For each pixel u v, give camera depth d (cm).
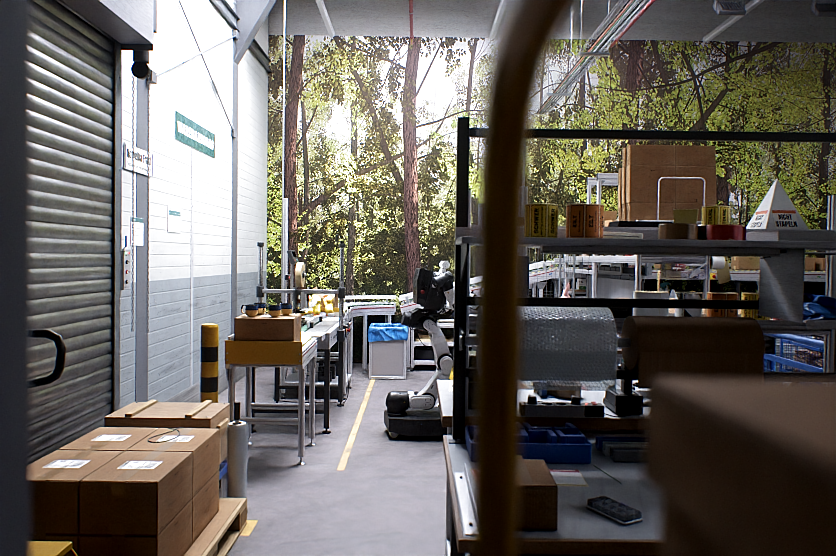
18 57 27.7
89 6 366.9
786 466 14.1
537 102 901.6
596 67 900.5
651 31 899.5
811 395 19.5
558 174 904.0
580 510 160.9
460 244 207.2
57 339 209.2
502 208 22.3
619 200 597.9
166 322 546.7
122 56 459.0
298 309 587.6
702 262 558.2
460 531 147.5
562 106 901.8
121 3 384.8
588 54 605.5
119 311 434.3
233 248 742.2
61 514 258.4
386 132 902.5
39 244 343.7
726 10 732.7
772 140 220.0
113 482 258.1
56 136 359.0
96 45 401.6
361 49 899.8
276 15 898.8
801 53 900.2
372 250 906.3
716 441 17.1
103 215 415.4
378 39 899.5
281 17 898.8
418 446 512.9
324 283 907.4
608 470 191.8
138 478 262.0
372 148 903.0
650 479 21.4
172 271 558.6
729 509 16.4
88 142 393.5
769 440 14.9
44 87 346.5
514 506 22.9
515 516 22.9
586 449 197.2
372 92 901.2
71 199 375.1
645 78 900.9
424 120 902.1
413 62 900.3
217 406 405.0
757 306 221.3
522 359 197.4
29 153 28.5
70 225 376.0
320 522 363.7
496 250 22.4
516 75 19.4
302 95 901.3
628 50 900.0
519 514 148.0
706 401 18.4
